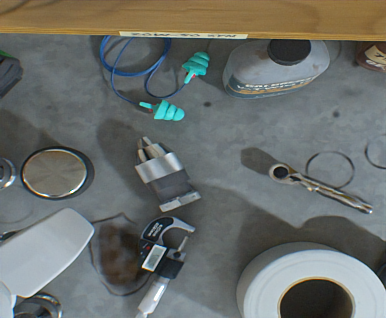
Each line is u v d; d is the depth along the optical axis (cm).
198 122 93.8
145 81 94.0
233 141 93.7
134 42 94.8
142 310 87.3
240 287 86.7
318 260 81.7
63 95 92.8
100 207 90.8
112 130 92.6
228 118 94.2
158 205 91.5
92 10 50.9
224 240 91.5
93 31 51.2
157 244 89.0
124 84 93.7
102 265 89.6
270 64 75.8
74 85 93.1
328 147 94.7
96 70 93.7
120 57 94.3
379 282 82.0
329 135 95.0
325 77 96.3
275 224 92.4
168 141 93.0
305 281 91.6
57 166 83.2
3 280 60.7
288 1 52.3
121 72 92.8
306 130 94.9
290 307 90.9
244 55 77.6
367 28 52.5
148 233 89.2
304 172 93.9
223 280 90.7
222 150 93.4
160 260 88.5
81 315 88.5
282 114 94.9
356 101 96.1
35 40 93.7
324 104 95.7
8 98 92.1
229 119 94.2
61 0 50.8
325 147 94.7
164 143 92.9
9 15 50.3
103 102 93.1
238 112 94.4
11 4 50.4
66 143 91.8
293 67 76.9
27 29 50.6
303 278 81.2
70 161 83.5
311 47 72.7
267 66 76.1
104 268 89.7
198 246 91.1
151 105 91.3
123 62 94.2
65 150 83.8
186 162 92.8
